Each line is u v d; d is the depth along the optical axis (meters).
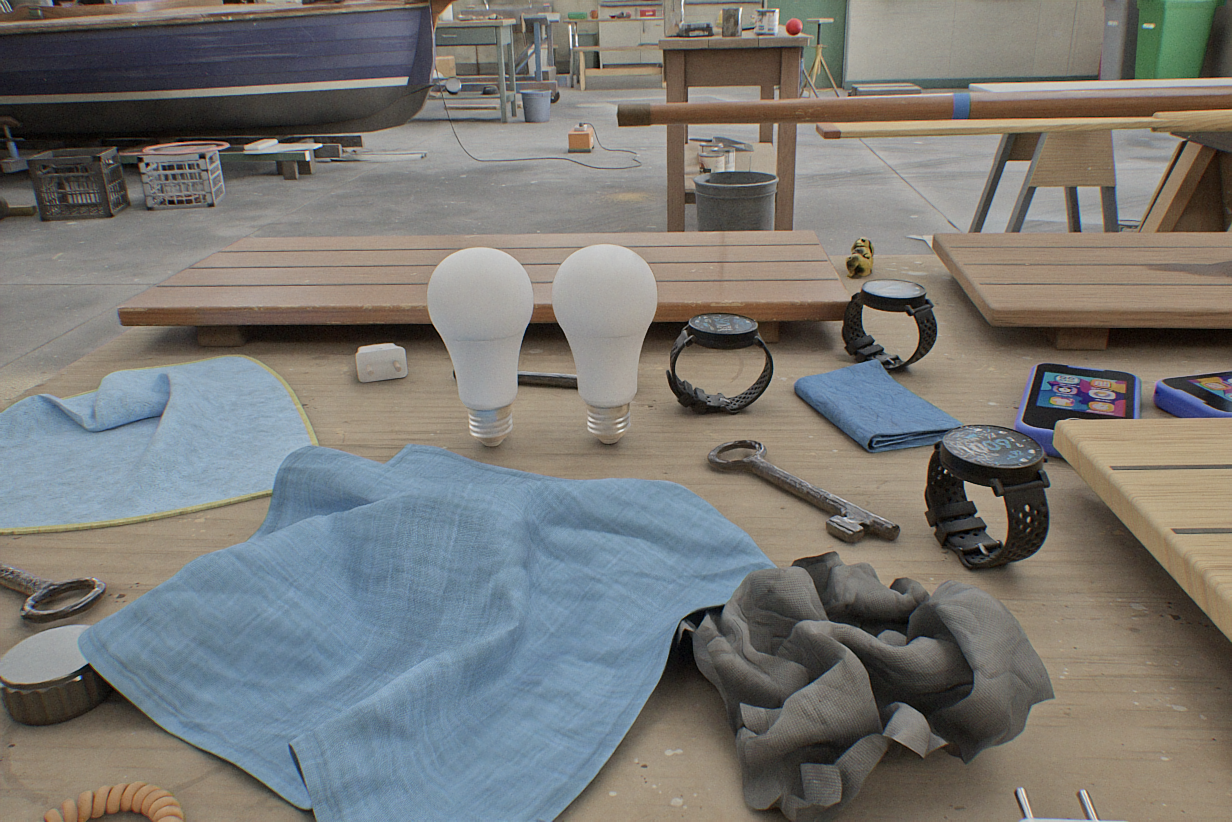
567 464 0.578
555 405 0.662
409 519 0.422
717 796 0.336
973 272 0.798
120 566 0.485
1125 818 0.323
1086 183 3.409
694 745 0.359
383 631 0.417
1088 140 3.356
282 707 0.383
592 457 0.586
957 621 0.348
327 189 5.779
